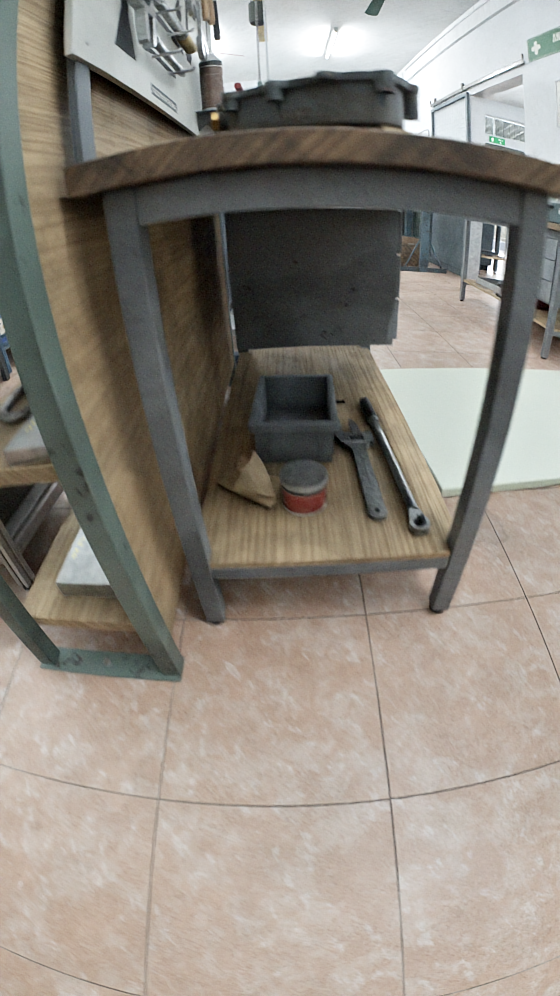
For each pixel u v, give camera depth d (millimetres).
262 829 532
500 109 4732
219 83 706
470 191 354
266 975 318
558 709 632
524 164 298
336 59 3810
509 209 361
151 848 496
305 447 946
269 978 313
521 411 1479
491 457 587
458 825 501
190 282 954
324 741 655
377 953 339
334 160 320
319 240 957
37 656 750
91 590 746
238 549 766
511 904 361
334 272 1014
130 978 289
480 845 464
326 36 2991
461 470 1191
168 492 628
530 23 1241
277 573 757
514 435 1339
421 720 668
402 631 826
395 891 427
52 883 411
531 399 1564
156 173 322
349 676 756
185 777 605
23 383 366
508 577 908
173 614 760
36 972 248
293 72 4426
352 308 1079
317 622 860
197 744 656
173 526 802
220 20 2423
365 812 545
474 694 694
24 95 210
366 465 928
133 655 799
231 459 997
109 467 517
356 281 1029
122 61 321
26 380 364
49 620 721
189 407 960
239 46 3248
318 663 783
